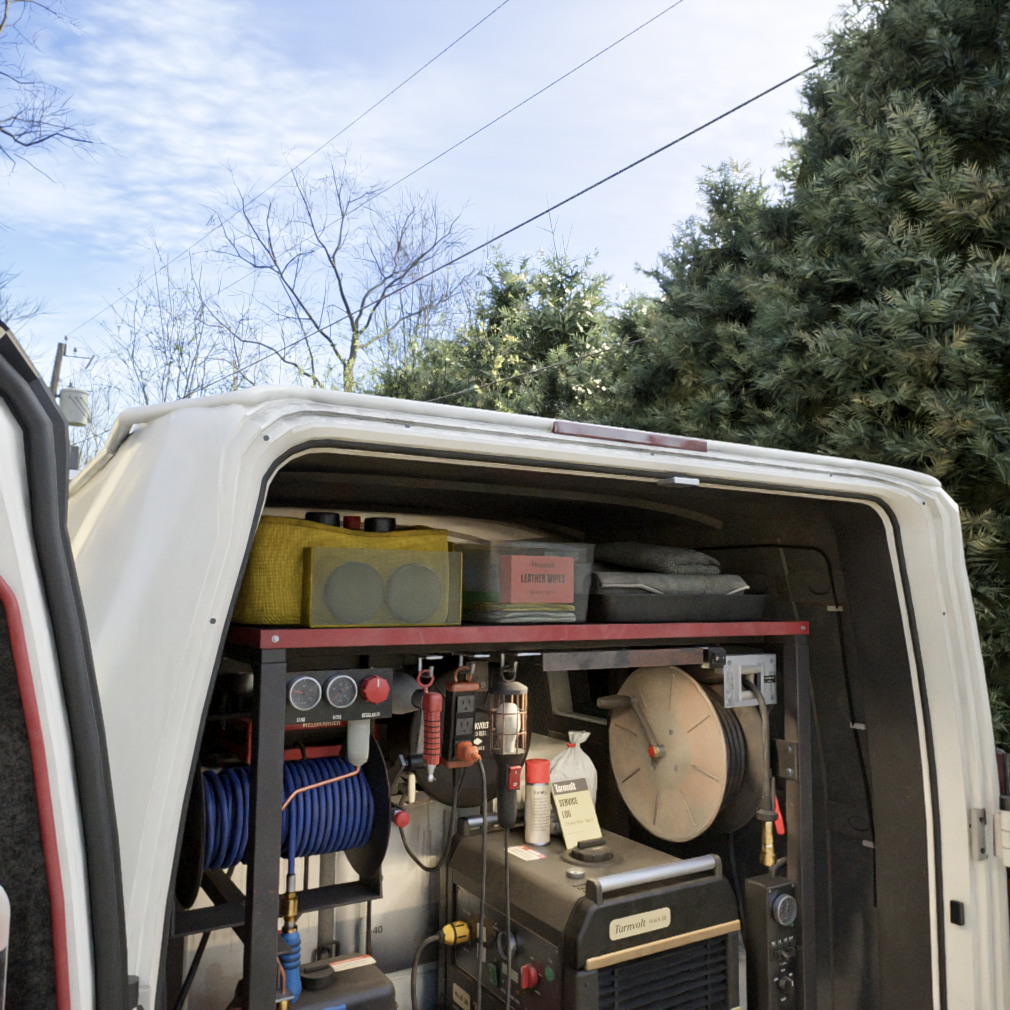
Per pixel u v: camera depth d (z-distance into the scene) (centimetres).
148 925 94.8
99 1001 81.5
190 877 135.6
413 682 151.7
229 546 102.3
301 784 148.0
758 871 232.7
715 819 200.0
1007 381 437.2
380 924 207.6
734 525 224.2
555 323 1141.8
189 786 102.5
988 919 171.8
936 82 493.3
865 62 500.4
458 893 198.8
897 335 442.1
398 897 210.5
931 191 441.6
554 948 166.0
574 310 1145.3
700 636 174.3
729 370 582.2
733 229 672.0
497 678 204.3
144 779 92.6
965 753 175.3
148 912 94.8
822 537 202.4
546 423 140.2
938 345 412.9
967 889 173.2
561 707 318.7
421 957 212.4
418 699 146.7
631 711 209.0
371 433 117.1
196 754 103.2
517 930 177.2
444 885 203.1
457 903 199.0
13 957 70.9
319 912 200.9
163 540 97.7
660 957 171.0
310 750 207.1
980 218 442.0
